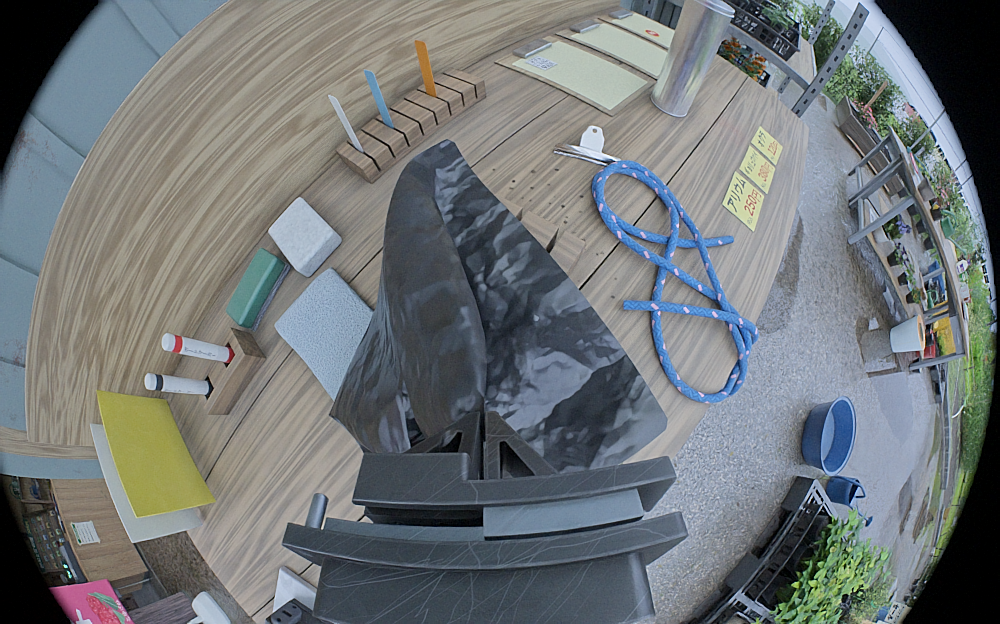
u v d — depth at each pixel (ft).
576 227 1.094
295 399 1.050
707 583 2.835
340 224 1.185
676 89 1.027
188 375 1.124
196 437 1.054
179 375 1.131
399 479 0.252
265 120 0.824
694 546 3.034
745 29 1.132
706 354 0.960
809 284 3.582
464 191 0.954
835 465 2.552
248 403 1.064
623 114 1.204
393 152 1.163
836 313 3.405
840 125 4.235
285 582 0.854
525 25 1.297
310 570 0.900
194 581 3.261
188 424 1.072
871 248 3.497
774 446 3.175
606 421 0.846
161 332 0.955
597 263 1.060
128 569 2.444
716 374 0.941
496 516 0.226
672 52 0.870
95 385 0.632
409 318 0.595
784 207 1.046
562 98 1.249
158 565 3.312
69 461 0.459
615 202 1.104
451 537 0.228
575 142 1.179
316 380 1.058
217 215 0.931
